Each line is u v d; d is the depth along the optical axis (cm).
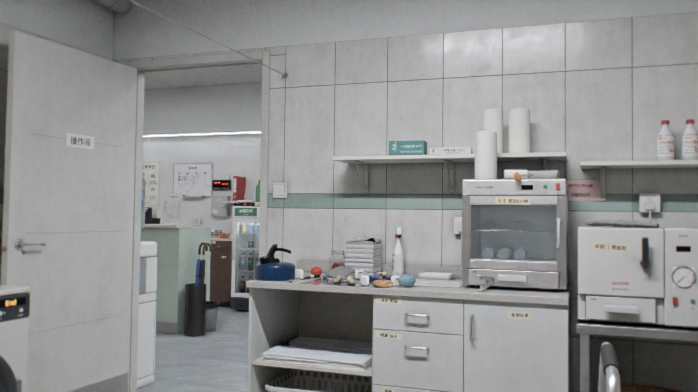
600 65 312.9
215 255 811.0
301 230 362.2
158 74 764.7
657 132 303.3
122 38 409.2
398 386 282.0
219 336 617.0
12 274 317.1
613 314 252.9
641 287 249.6
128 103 394.2
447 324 274.7
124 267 390.7
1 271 315.6
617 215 307.6
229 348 562.9
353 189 352.8
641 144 305.4
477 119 331.7
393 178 345.4
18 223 320.4
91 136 365.9
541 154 295.3
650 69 305.4
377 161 334.7
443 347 274.9
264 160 371.0
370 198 349.3
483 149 292.7
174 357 525.1
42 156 334.1
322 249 357.5
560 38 319.6
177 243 628.9
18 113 320.5
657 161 282.7
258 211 771.0
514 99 325.9
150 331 442.7
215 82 807.1
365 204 350.1
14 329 263.9
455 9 338.3
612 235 253.8
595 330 254.1
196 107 832.5
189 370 482.5
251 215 773.9
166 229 633.8
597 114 312.4
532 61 323.7
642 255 246.0
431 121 339.7
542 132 320.7
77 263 356.0
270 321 326.4
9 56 319.4
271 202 369.1
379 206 347.4
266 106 372.0
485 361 268.8
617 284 252.5
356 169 352.7
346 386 336.2
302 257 361.3
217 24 386.3
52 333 339.9
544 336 261.4
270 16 374.5
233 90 815.3
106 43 405.4
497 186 284.4
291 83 367.9
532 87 323.2
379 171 348.2
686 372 295.2
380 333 284.4
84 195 360.9
